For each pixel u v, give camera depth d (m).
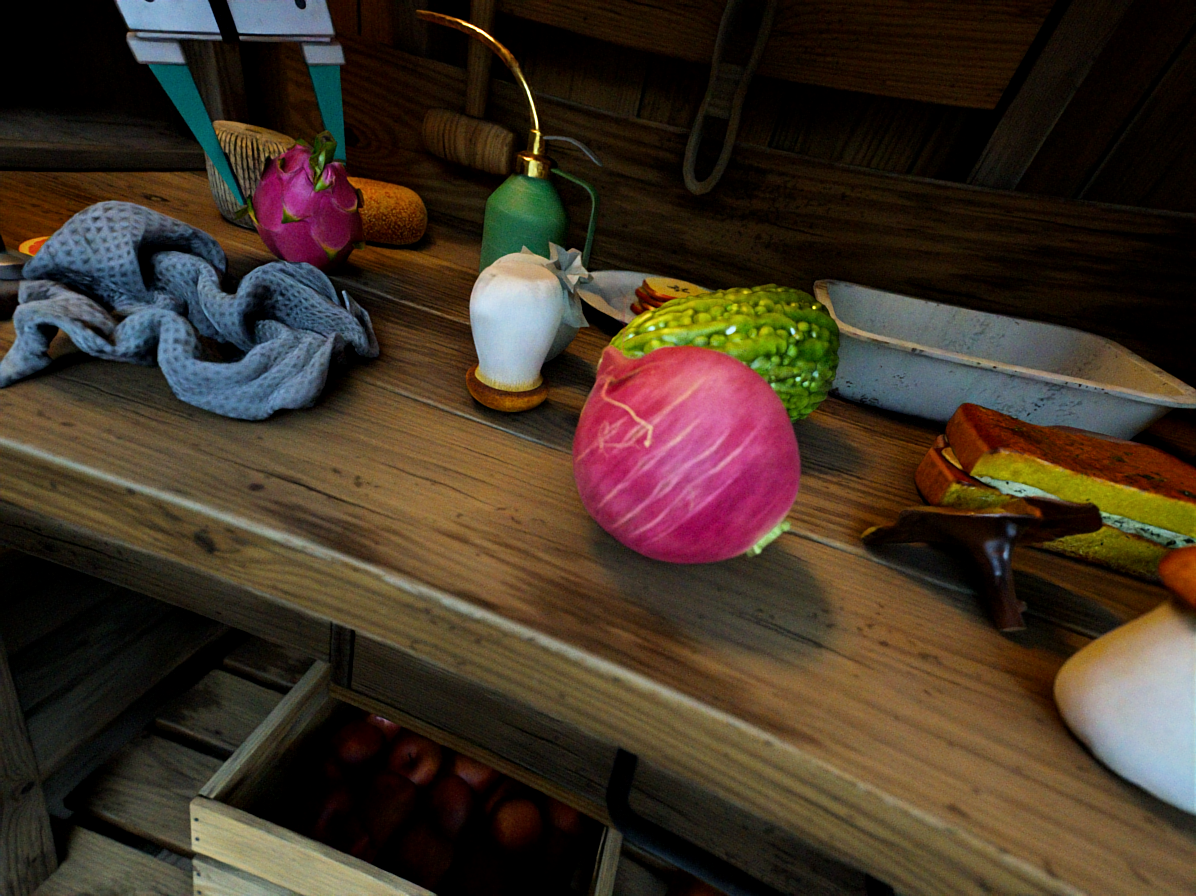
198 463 0.287
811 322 0.382
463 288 0.572
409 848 0.695
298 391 0.323
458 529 0.281
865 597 0.299
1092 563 0.367
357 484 0.295
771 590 0.289
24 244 0.429
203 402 0.316
